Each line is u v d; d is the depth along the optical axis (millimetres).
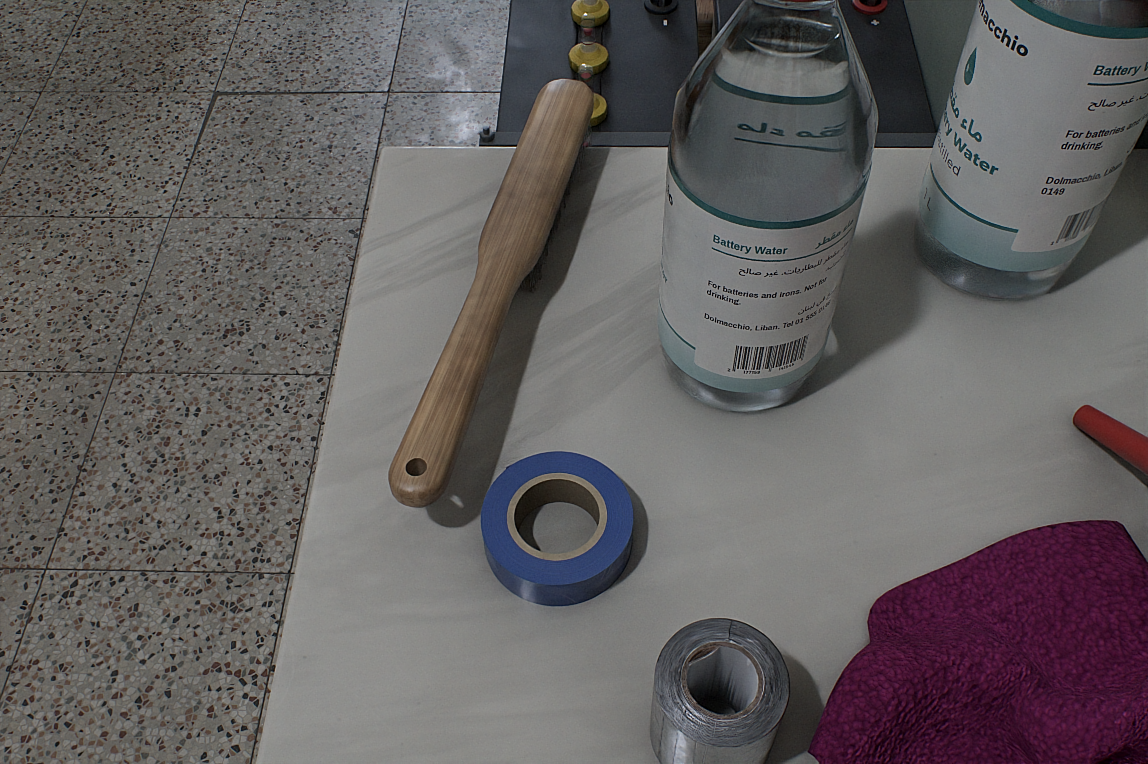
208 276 1612
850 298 534
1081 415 478
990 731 400
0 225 1686
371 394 506
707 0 1217
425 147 607
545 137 556
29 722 1218
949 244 515
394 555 456
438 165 598
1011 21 425
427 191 586
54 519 1372
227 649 1264
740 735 358
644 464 480
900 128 979
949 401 496
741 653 374
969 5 970
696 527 461
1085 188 468
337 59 1911
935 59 1073
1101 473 472
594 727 411
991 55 442
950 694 394
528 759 405
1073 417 482
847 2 1093
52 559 1339
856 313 528
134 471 1412
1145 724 370
